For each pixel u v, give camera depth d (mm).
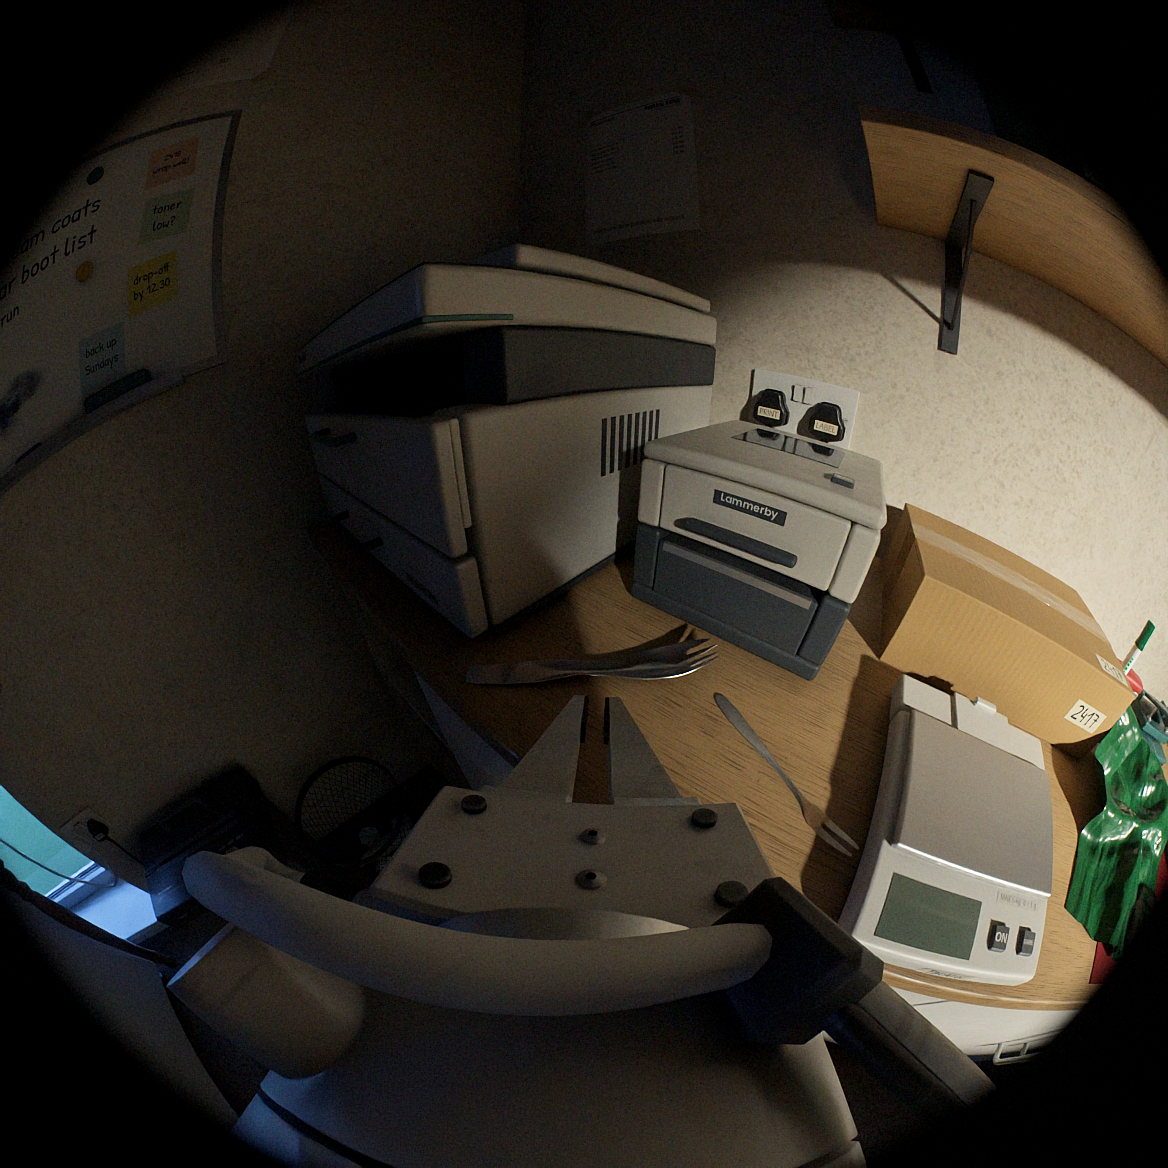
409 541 272
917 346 267
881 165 101
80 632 204
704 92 188
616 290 232
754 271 352
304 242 288
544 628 302
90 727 213
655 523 279
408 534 274
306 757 620
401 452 218
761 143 218
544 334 206
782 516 209
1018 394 192
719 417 499
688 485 245
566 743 135
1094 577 165
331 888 52
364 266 379
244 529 419
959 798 118
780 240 304
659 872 56
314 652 584
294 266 300
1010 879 62
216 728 440
